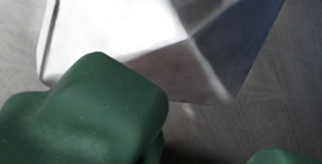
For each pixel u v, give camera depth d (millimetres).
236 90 183
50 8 152
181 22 143
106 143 63
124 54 151
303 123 227
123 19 145
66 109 63
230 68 170
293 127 227
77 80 65
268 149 78
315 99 219
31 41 168
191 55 154
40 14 163
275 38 192
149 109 67
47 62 157
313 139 236
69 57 155
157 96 70
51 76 160
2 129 62
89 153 63
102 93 64
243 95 207
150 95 69
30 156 61
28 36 167
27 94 71
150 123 66
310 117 226
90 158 63
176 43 147
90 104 63
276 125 224
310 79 211
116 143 63
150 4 142
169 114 204
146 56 152
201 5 144
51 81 161
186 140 216
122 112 64
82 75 66
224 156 228
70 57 155
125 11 144
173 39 146
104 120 63
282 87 210
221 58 163
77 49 153
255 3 155
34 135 64
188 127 211
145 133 65
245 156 232
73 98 63
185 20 143
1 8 158
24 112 67
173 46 148
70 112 63
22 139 62
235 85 180
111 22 146
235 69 173
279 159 76
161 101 70
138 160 69
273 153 77
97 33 149
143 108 66
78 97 63
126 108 65
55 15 148
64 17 148
